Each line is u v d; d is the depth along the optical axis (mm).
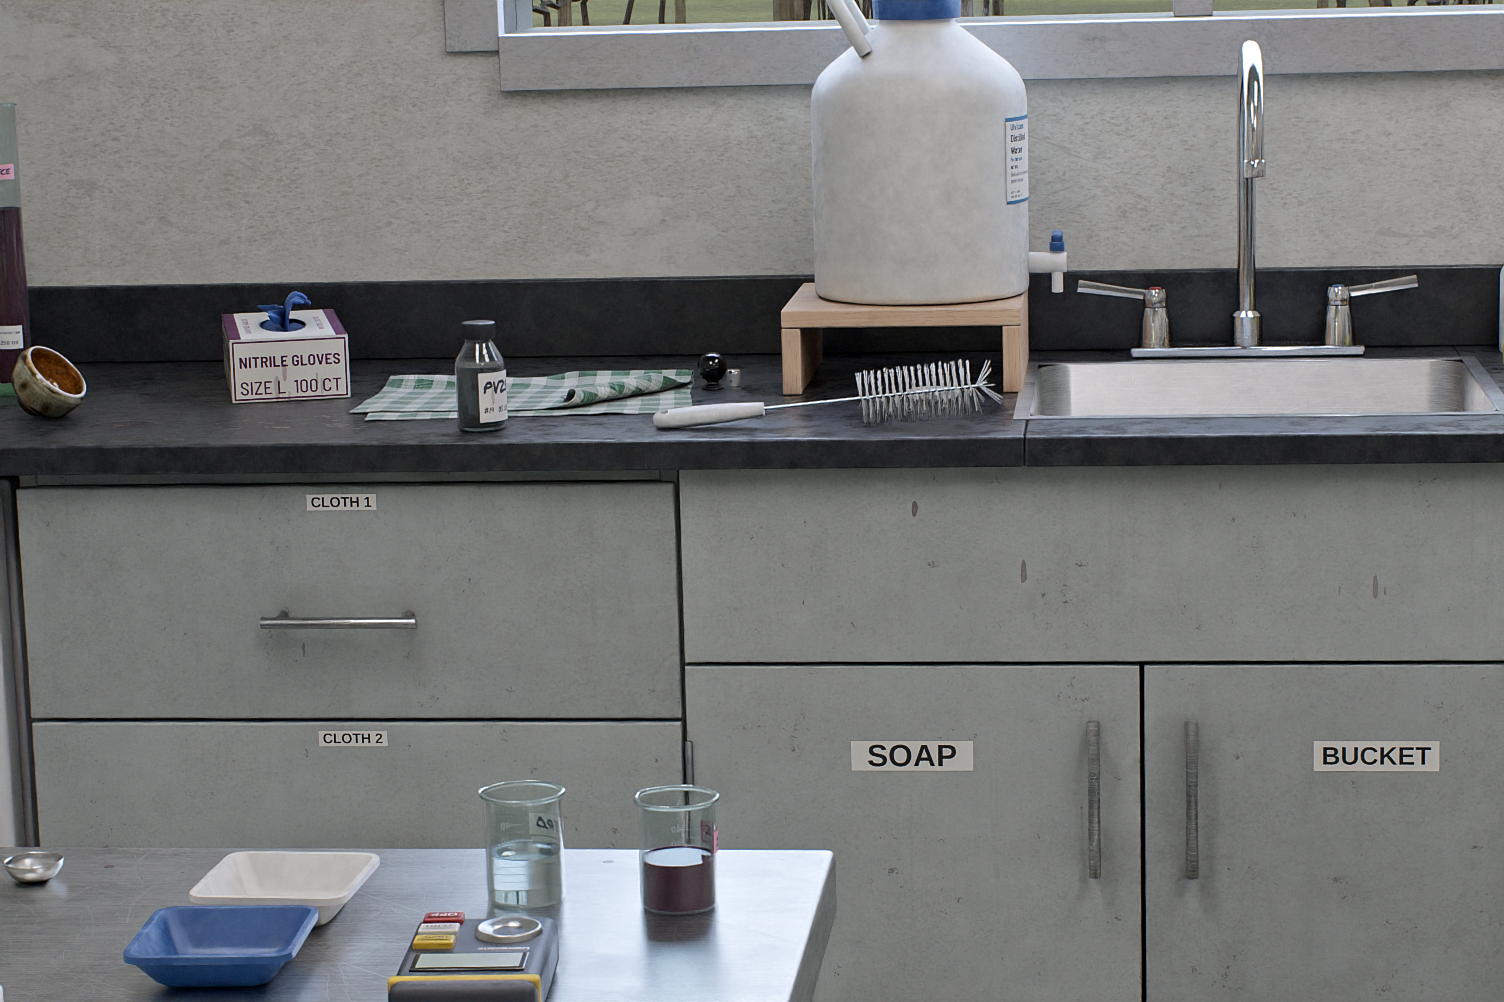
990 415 3324
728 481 3261
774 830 3318
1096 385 3667
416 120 3831
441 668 3326
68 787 3391
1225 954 3290
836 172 3495
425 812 3354
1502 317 3649
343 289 3854
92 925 1786
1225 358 3681
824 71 3536
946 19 3511
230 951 1727
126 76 3859
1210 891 3280
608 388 3469
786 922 1758
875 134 3456
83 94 3868
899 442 3204
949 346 3788
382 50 3821
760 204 3805
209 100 3853
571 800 3335
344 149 3846
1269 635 3229
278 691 3349
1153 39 3702
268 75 3840
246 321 3697
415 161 3839
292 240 3872
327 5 3818
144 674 3361
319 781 3361
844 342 3801
